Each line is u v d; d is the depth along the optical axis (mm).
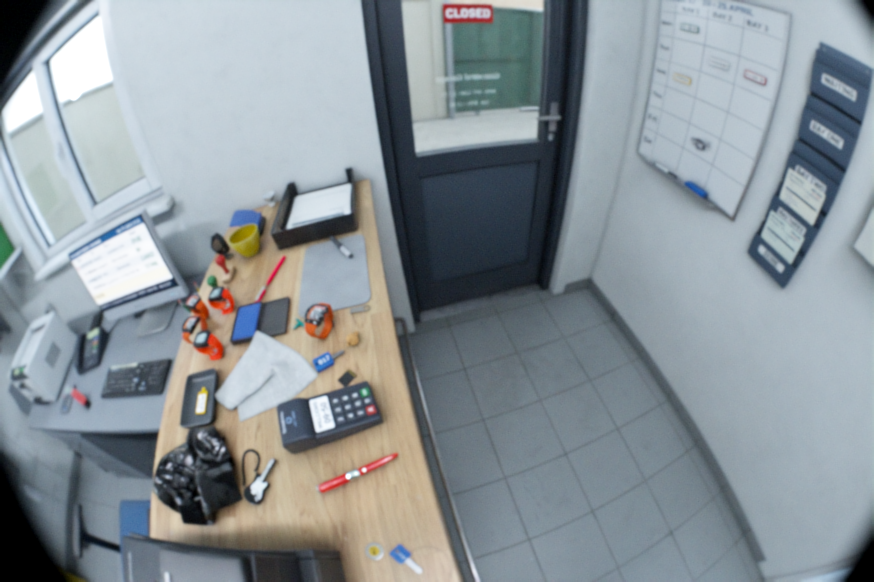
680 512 925
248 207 1039
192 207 942
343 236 858
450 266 1747
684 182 1045
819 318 540
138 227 688
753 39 498
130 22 403
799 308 623
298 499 370
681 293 1215
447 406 1458
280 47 723
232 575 145
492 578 864
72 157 582
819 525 342
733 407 935
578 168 1383
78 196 672
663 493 1014
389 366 553
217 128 808
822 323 528
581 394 1452
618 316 1725
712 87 754
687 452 1129
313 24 711
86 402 574
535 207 1622
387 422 474
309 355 571
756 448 782
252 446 426
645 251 1410
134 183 827
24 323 669
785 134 548
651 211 1304
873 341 317
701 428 1125
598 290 1887
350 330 615
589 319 1798
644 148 1215
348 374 538
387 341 594
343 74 855
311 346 587
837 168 392
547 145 1390
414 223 1481
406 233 1486
